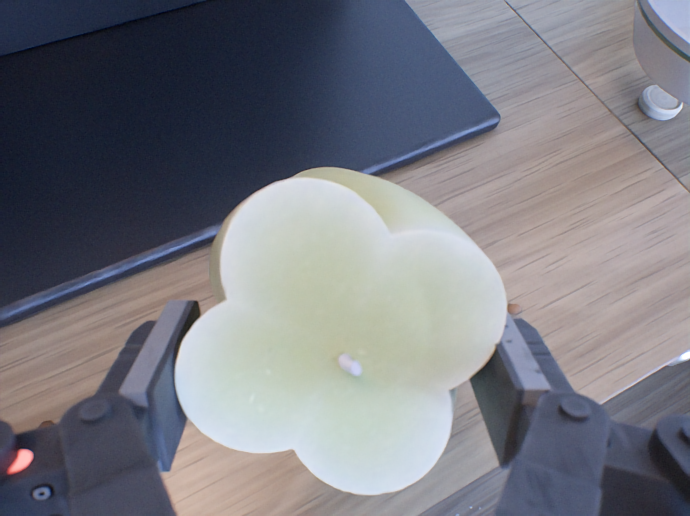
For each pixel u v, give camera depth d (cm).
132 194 34.1
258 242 10.9
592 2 48.2
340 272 11.1
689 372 123.3
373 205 12.4
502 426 11.0
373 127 37.9
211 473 28.3
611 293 34.6
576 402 9.5
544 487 7.4
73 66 38.9
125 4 39.9
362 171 36.2
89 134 36.2
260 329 11.3
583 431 9.0
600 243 36.3
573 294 34.4
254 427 11.7
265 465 28.6
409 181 37.9
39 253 31.9
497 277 11.2
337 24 42.6
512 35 45.6
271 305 11.2
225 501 27.7
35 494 9.0
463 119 38.7
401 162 37.4
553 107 42.0
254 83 39.2
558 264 35.4
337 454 11.9
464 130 38.4
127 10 40.3
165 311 12.7
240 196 34.5
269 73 39.7
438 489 28.5
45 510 9.2
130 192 34.2
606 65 44.5
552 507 7.1
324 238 10.9
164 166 35.3
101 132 36.3
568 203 37.7
